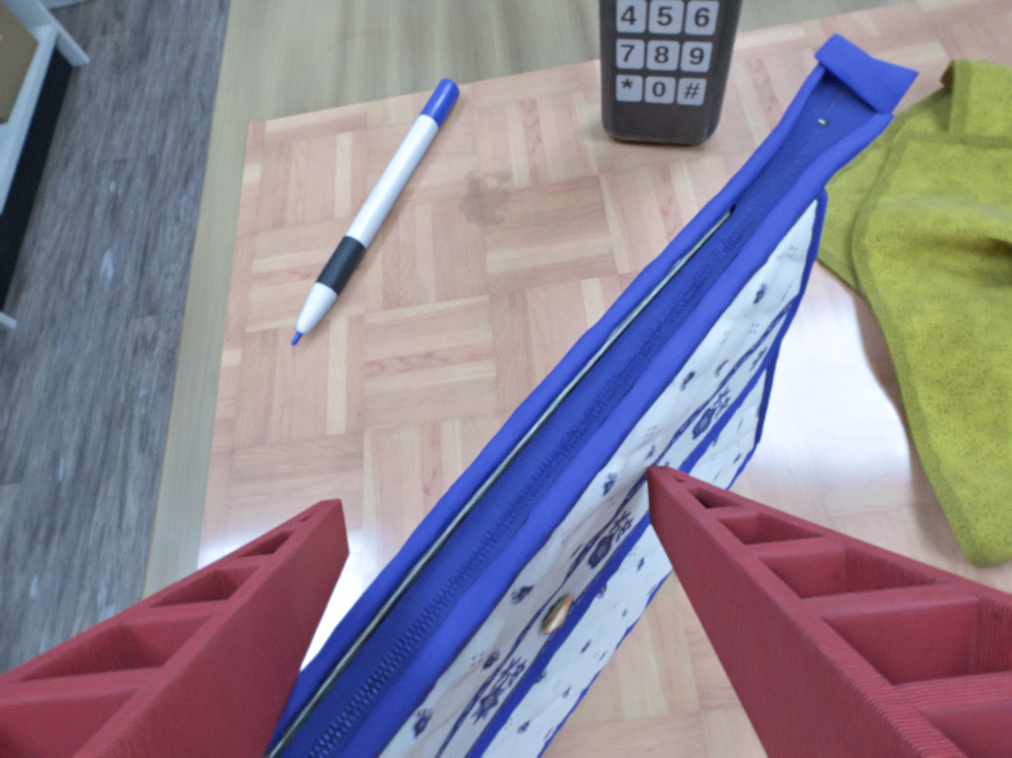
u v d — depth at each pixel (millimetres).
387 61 305
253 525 217
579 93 278
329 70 308
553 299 237
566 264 242
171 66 1524
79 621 995
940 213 207
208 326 255
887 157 239
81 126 1479
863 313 218
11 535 1072
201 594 83
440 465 216
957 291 204
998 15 263
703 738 174
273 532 99
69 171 1422
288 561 88
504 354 230
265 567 84
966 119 228
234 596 76
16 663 981
